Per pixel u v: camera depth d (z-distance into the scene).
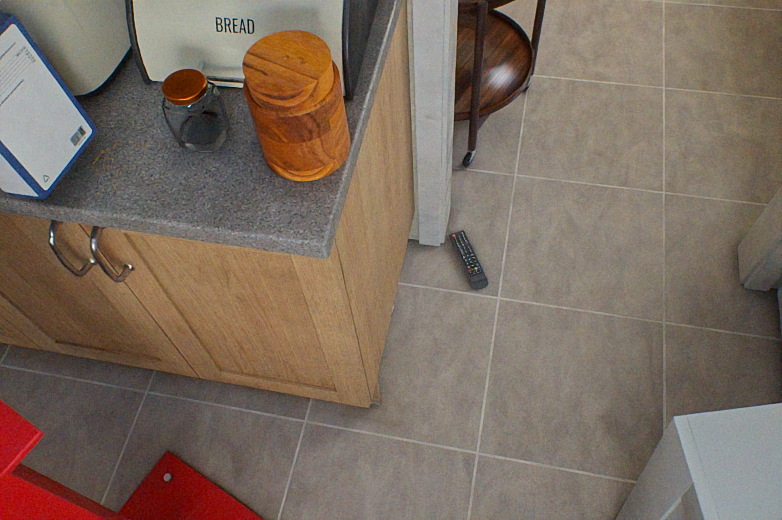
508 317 1.837
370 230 1.252
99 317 1.444
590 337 1.792
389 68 1.208
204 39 1.004
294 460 1.674
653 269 1.885
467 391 1.737
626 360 1.752
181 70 0.941
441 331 1.829
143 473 1.681
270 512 1.613
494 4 1.662
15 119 0.854
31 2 0.921
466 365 1.774
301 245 0.913
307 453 1.681
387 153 1.311
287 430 1.714
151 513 1.617
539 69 2.311
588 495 1.587
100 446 1.724
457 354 1.791
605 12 2.437
